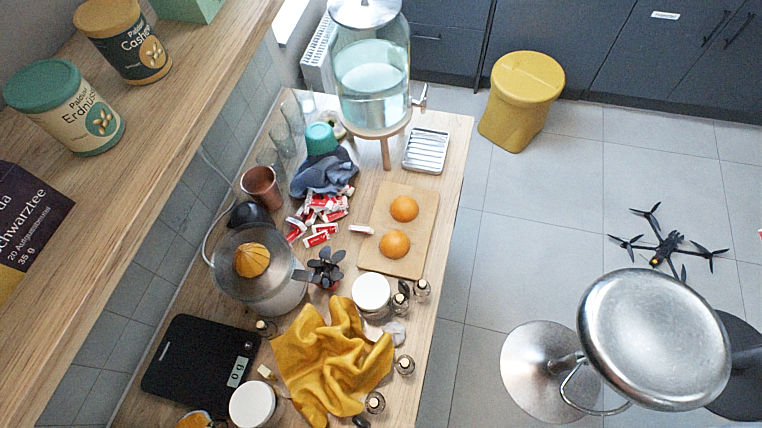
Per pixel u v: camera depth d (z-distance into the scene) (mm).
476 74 2227
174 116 486
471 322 1740
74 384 690
